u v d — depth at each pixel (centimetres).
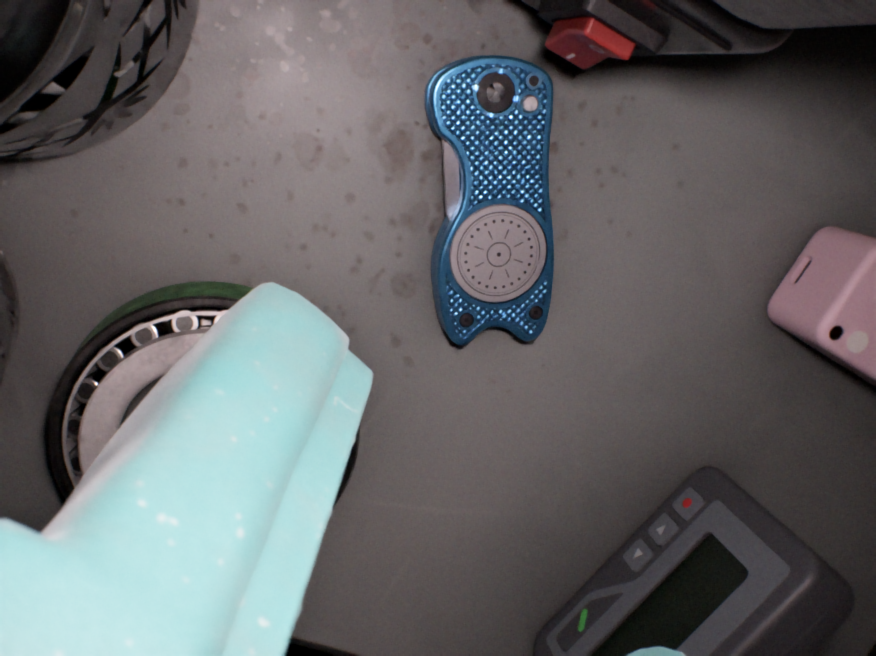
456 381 22.5
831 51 21.7
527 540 24.7
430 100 19.0
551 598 25.6
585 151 21.2
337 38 19.0
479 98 19.2
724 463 25.4
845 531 27.3
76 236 19.2
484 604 25.2
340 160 19.9
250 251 20.2
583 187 21.5
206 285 19.6
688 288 23.1
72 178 18.8
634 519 25.3
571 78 20.5
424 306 21.6
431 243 21.1
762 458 25.6
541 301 21.2
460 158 19.5
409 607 24.6
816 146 22.5
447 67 19.1
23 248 19.1
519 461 23.8
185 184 19.4
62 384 18.7
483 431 23.2
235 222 19.9
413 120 20.0
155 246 19.7
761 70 21.4
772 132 22.1
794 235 23.3
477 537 24.3
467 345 22.2
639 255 22.4
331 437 5.2
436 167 20.5
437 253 20.5
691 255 22.8
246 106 19.1
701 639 21.2
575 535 25.1
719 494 23.7
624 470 24.7
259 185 19.7
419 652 25.2
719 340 23.9
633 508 25.2
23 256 19.1
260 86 19.0
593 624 24.2
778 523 21.7
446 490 23.6
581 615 24.7
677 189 22.0
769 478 25.9
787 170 22.5
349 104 19.5
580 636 24.3
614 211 21.9
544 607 25.7
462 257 20.3
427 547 24.1
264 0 18.4
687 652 21.2
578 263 22.1
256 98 19.1
